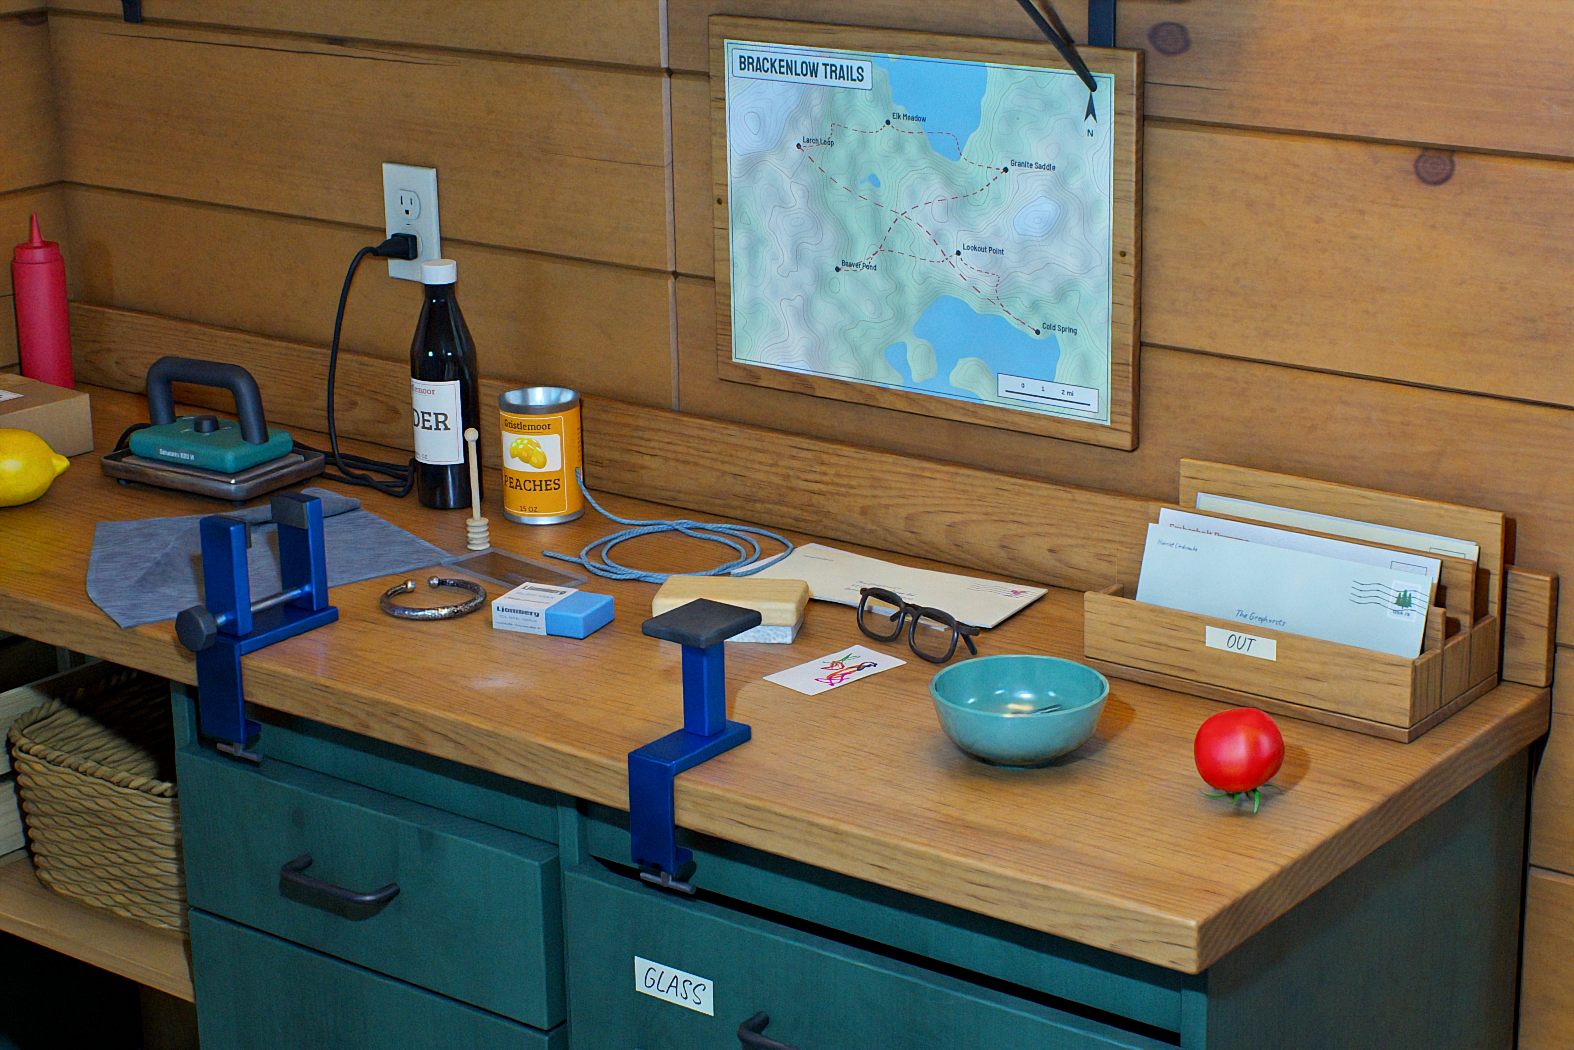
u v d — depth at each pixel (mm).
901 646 2440
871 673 2377
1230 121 2383
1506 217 2260
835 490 2701
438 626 2511
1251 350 2423
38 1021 3428
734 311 2724
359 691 2371
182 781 2561
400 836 2405
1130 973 2029
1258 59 2354
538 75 2822
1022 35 2483
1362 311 2353
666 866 2199
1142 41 2414
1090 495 2532
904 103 2553
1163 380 2480
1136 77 2410
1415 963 2238
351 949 2477
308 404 3104
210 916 2587
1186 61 2394
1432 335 2321
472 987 2396
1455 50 2251
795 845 2124
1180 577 2347
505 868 2338
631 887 2265
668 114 2741
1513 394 2292
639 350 2829
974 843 2053
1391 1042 2227
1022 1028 2056
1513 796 2333
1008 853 2036
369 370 3036
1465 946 2307
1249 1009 2032
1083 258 2480
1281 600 2295
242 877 2543
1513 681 2332
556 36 2796
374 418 3048
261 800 2502
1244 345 2426
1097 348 2493
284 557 2520
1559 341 2258
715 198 2706
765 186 2667
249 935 2556
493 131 2875
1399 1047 2240
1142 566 2368
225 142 3111
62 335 3210
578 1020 2329
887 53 2551
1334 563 2271
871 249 2612
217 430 2922
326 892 2421
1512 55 2225
